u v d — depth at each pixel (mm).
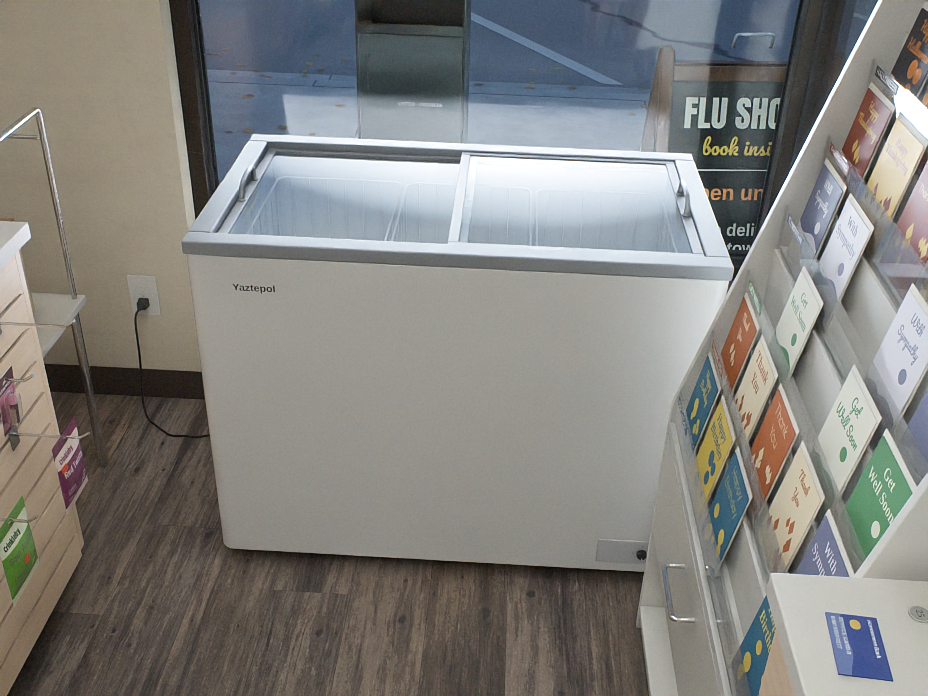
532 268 2027
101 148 2665
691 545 1756
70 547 2250
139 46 2519
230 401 2234
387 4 4379
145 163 2681
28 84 2584
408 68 4107
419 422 2238
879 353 1373
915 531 1146
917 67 1541
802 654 1051
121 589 2395
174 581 2422
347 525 2404
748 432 1683
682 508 1855
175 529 2576
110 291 2889
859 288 1510
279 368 2182
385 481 2329
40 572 2105
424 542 2420
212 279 2077
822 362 1523
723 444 1730
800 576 1148
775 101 3190
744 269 1853
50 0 2472
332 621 2329
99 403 3035
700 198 2297
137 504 2653
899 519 1147
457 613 2361
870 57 1645
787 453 1511
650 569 2244
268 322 2123
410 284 2060
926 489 1115
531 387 2175
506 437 2247
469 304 2077
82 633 2278
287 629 2305
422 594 2410
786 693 1135
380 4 4380
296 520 2404
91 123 2630
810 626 1084
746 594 1545
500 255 2022
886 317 1399
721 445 1739
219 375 2199
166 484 2725
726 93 3174
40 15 2492
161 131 2632
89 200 2744
